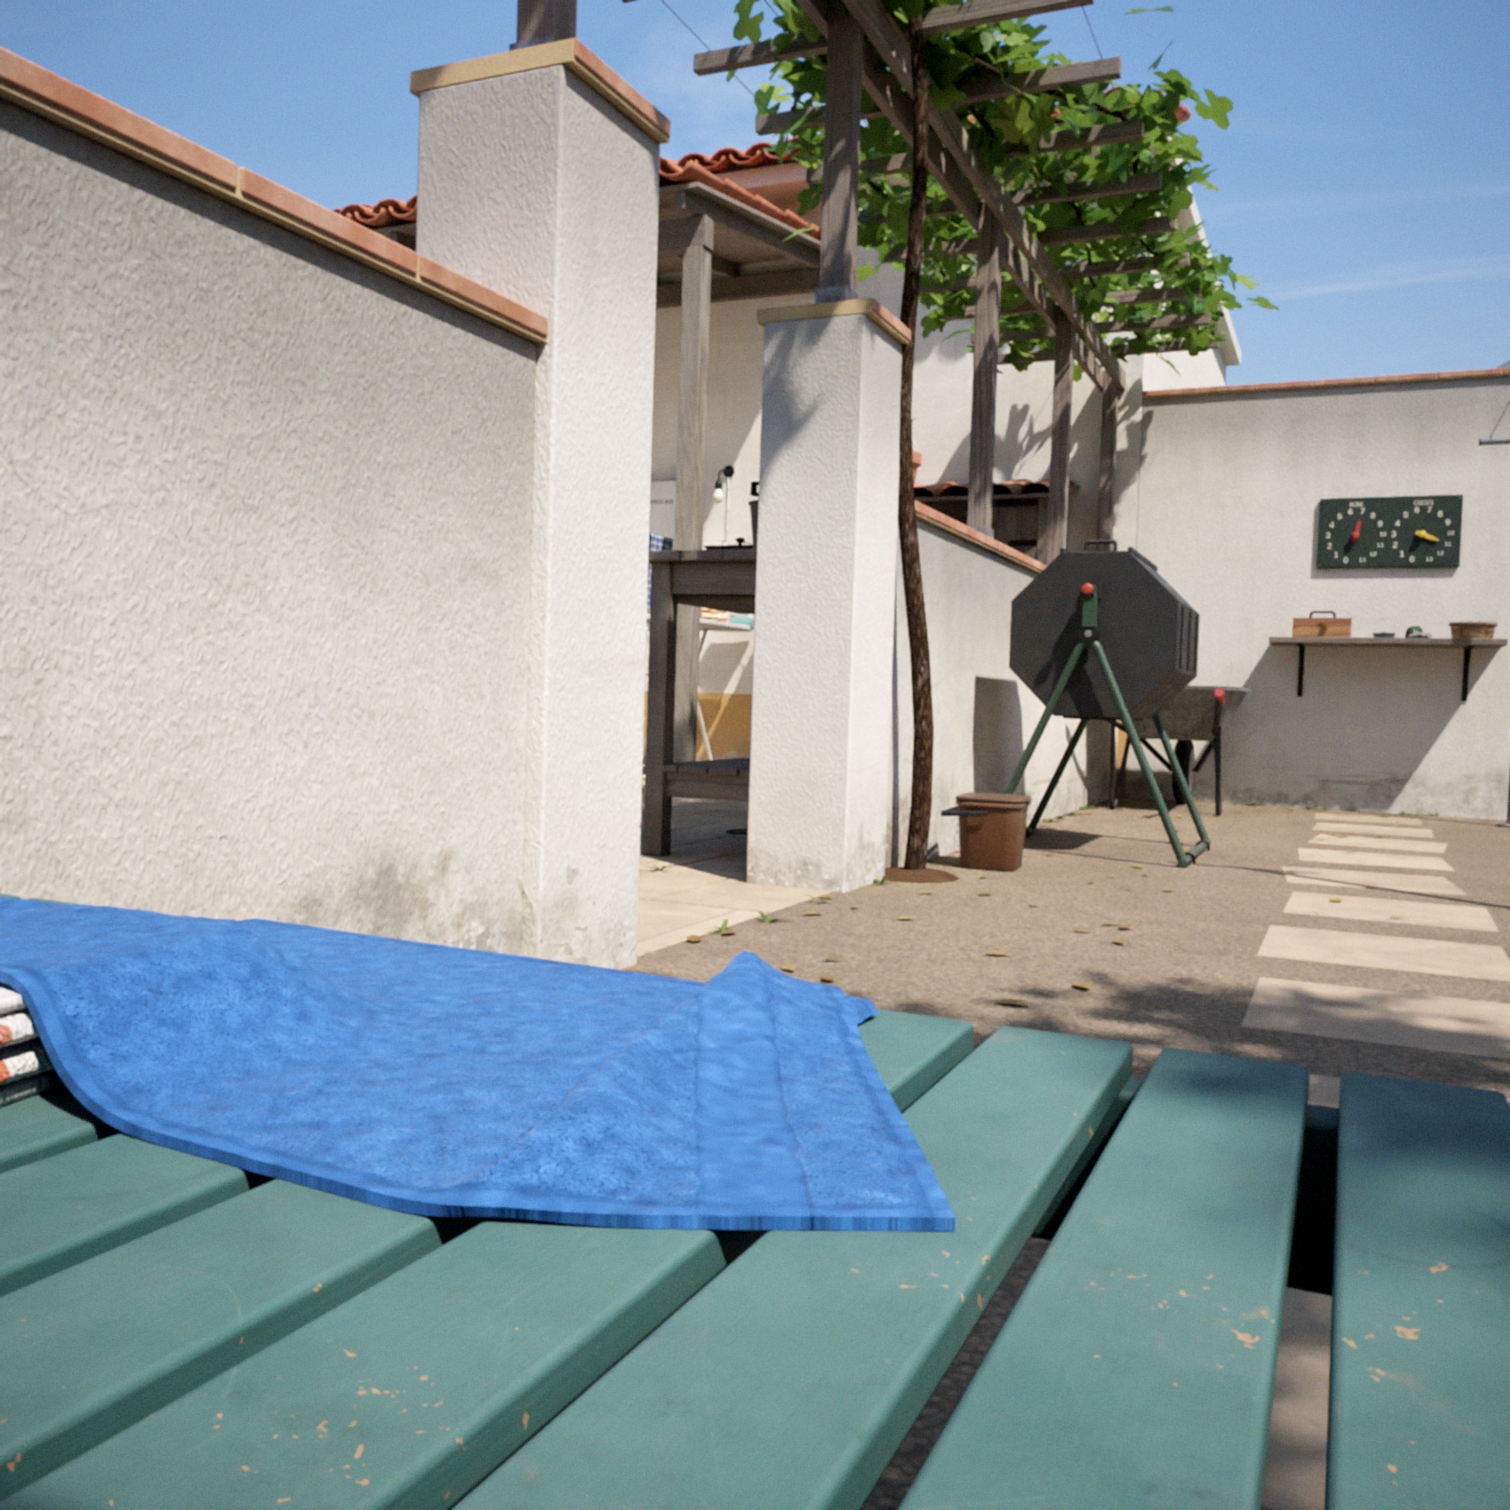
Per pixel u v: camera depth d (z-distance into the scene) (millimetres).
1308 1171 547
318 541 1552
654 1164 409
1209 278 5628
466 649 1820
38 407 1218
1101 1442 272
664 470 7979
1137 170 4415
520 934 1970
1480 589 6218
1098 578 4005
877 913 2858
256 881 1488
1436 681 6302
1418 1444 275
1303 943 2647
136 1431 264
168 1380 292
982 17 3366
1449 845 4840
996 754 4566
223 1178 403
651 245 2174
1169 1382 297
